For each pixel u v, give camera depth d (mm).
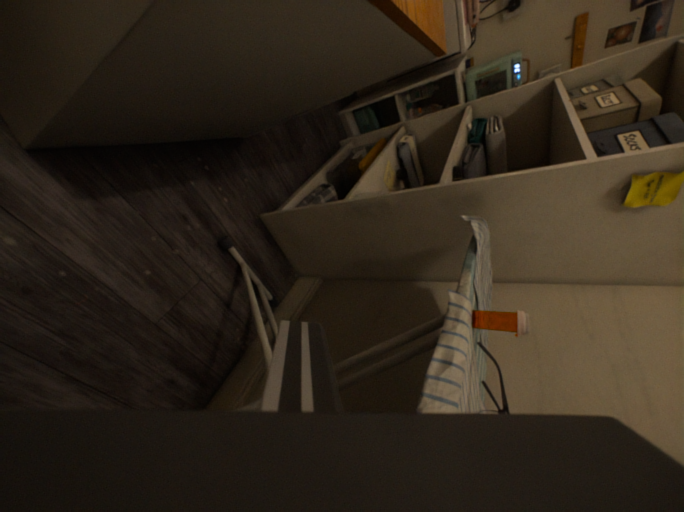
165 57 369
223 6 298
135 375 764
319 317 1094
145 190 793
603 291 745
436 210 802
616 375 595
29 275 605
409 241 923
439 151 1478
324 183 1336
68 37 357
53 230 636
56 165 643
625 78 1040
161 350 820
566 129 851
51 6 347
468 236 820
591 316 706
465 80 1381
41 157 624
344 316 1046
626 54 1000
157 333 812
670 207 582
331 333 1003
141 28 302
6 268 579
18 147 597
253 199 1121
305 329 86
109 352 717
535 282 838
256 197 1134
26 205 604
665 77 1002
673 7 1165
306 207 1007
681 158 524
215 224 977
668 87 997
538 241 744
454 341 345
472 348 433
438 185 756
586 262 732
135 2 280
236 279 1047
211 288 960
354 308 1059
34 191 614
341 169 1470
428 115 1378
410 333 550
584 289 769
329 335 999
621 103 768
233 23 332
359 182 1033
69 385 655
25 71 449
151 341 799
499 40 1432
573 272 766
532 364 671
